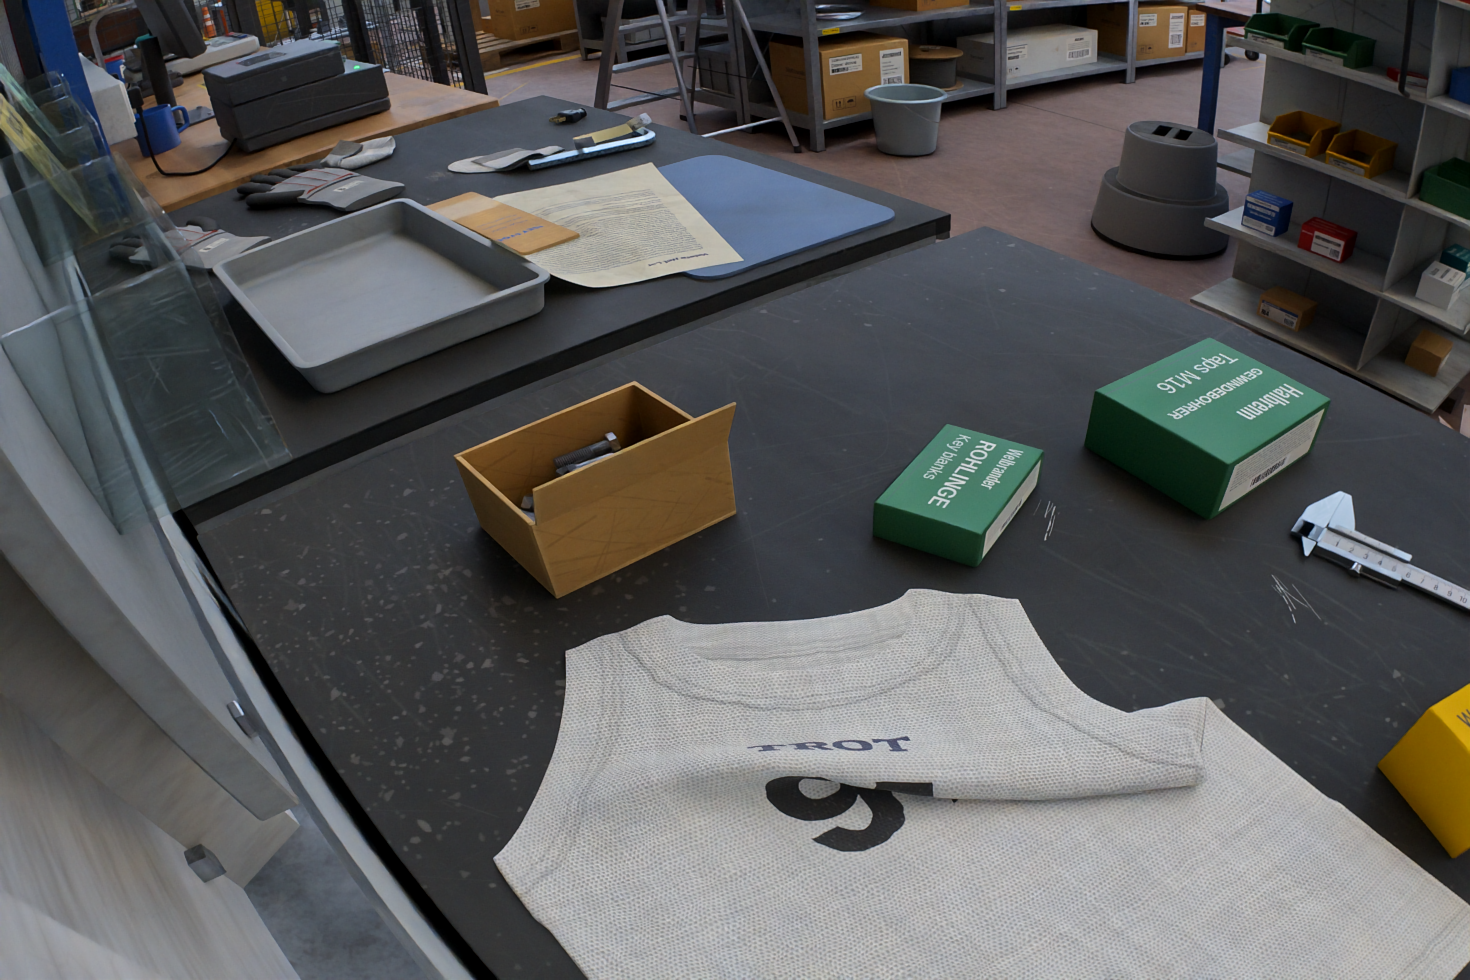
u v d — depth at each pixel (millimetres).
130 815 230
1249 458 524
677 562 554
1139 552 530
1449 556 497
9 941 67
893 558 544
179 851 250
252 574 568
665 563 554
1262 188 2034
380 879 368
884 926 364
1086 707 440
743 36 3431
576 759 447
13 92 517
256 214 1088
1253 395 561
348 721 474
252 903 281
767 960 355
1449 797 341
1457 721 343
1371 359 1933
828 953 356
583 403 577
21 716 197
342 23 4618
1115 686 457
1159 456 556
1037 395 658
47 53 1013
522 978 354
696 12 3374
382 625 528
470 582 552
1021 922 358
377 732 467
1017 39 3838
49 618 205
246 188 1133
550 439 578
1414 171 1515
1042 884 372
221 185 1295
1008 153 3415
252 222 1066
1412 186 1547
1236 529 537
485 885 394
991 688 461
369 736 465
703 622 516
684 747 446
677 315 793
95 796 213
